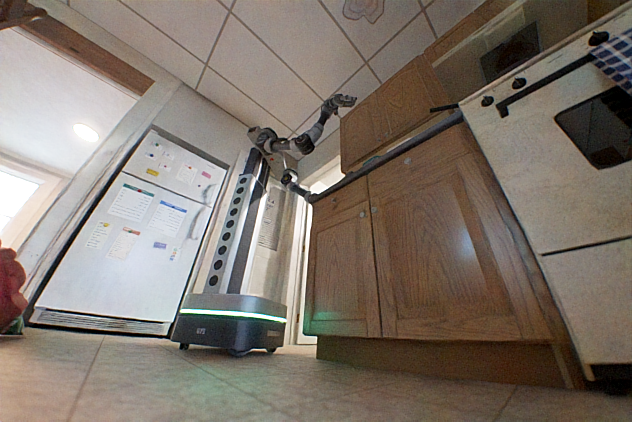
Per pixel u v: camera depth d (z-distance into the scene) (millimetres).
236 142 2552
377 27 1785
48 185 3743
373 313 743
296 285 2273
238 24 1807
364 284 820
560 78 537
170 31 1855
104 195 1444
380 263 803
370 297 777
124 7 1685
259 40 1913
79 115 2809
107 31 1837
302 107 2503
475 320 522
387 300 724
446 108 846
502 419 274
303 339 2067
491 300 514
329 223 1133
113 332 1559
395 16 1707
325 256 1055
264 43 1933
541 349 477
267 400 344
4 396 215
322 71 2139
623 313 329
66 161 3679
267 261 2336
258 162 1642
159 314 1442
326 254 1056
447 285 604
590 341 347
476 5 1590
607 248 374
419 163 846
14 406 198
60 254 1226
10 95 2507
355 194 1067
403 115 1459
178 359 676
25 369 334
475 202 632
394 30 1795
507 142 589
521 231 534
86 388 300
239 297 920
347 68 2100
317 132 1247
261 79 2233
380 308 744
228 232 1285
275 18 1765
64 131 3062
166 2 1666
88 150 3419
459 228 640
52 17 1563
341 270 939
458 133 766
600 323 346
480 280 549
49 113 2773
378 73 2125
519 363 496
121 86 1855
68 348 617
